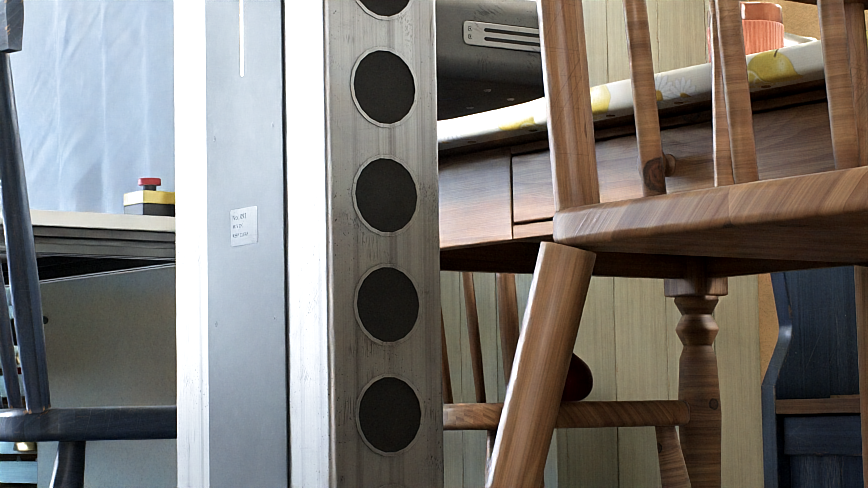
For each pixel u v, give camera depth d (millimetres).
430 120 1758
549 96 1283
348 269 1698
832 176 1098
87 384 4272
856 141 1104
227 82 1830
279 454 1736
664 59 3566
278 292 1746
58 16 4160
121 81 3980
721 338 3595
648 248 1300
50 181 4197
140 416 2099
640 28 1222
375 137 1724
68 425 2071
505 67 1843
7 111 2066
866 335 1459
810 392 3088
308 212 1716
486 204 2321
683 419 2760
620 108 2039
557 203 1283
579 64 1280
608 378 3429
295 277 1729
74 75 4104
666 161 2076
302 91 1730
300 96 1733
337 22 1711
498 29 1839
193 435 1863
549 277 1271
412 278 1733
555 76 1280
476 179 2337
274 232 1755
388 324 1716
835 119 1103
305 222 1719
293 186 1737
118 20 3996
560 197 1280
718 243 1271
